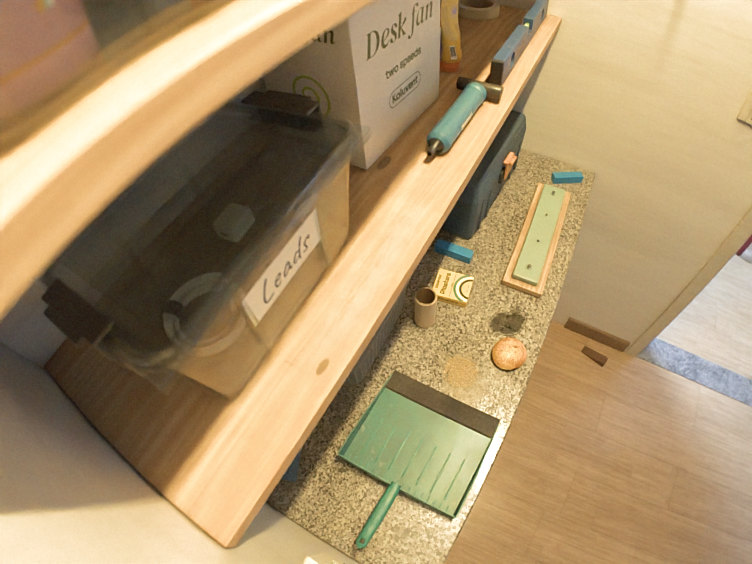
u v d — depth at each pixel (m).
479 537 1.327
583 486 1.380
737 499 1.206
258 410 0.365
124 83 0.122
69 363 0.408
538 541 1.286
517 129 1.006
